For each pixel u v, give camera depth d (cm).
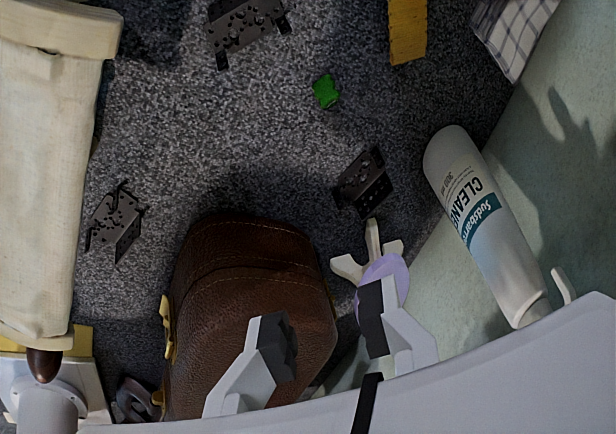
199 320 33.2
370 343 14.2
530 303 27.2
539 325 8.9
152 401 49.8
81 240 38.6
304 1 30.3
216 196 38.9
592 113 29.3
